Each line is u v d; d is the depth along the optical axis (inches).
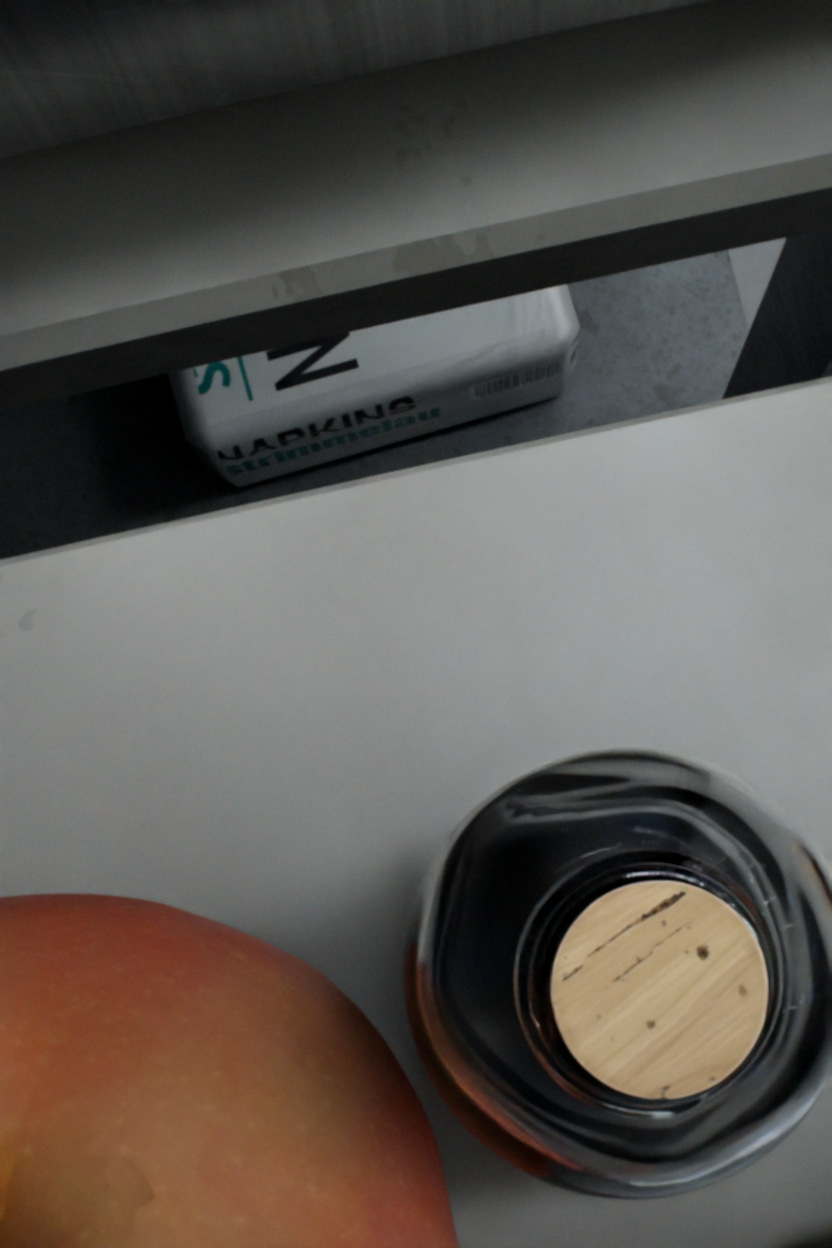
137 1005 7.29
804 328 22.62
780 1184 9.41
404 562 9.86
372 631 9.83
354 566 9.87
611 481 9.87
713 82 12.14
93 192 12.24
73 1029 7.17
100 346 12.27
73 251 12.20
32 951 7.47
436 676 9.79
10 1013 7.18
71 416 34.81
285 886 9.69
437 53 11.51
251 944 8.01
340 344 31.50
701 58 12.17
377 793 9.73
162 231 12.18
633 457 9.88
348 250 12.11
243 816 9.75
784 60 12.14
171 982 7.44
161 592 9.90
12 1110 6.97
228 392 31.49
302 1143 7.12
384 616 9.84
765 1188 9.41
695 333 34.48
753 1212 9.40
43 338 12.19
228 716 9.81
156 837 9.75
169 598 9.90
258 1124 7.05
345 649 9.82
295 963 8.08
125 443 34.70
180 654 9.86
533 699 9.75
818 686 9.69
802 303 22.41
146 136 12.27
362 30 11.00
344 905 9.67
